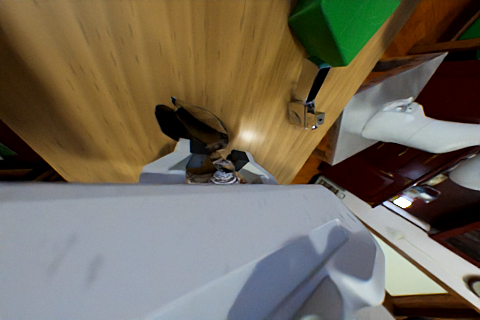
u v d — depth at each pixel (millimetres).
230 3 84
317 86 121
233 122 146
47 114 85
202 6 80
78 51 73
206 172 184
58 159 104
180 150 65
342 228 88
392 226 1489
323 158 645
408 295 1508
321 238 68
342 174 1477
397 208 1439
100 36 73
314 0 82
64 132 94
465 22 988
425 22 831
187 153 66
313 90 128
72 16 66
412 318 101
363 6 88
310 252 57
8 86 72
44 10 62
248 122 155
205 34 89
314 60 101
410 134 378
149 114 108
